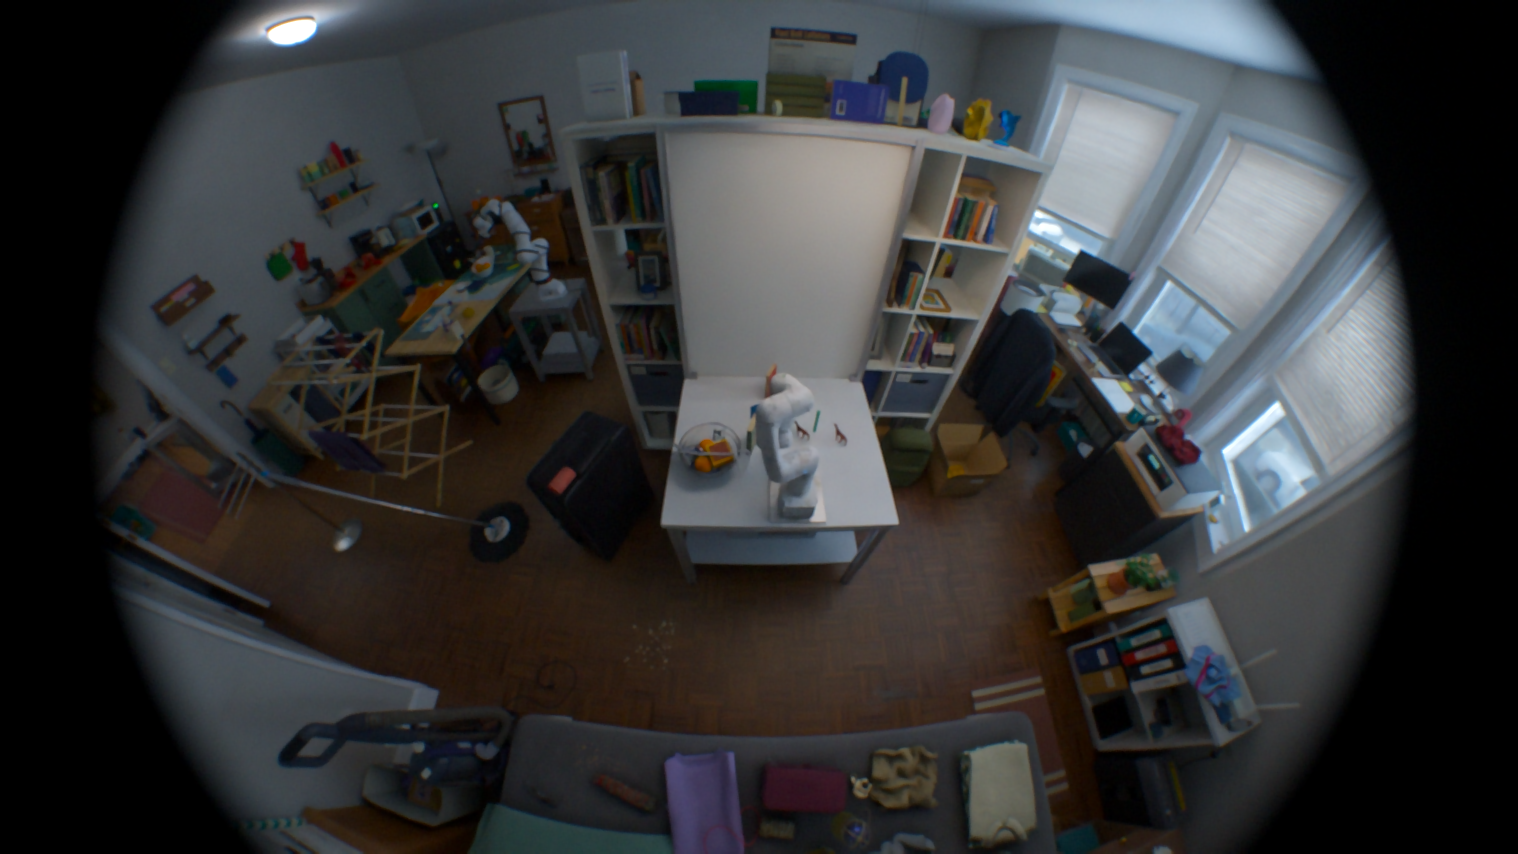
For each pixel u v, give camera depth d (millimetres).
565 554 1898
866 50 2790
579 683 1467
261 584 1476
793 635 1668
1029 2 1483
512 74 2838
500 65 2752
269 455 1857
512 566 1823
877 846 791
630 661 1557
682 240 1290
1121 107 1687
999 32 2309
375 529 1868
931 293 1708
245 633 867
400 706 1118
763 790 855
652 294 1585
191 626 467
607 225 1339
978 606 1731
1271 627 715
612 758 960
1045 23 1777
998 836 734
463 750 866
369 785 833
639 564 1889
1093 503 1741
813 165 1093
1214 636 876
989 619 1680
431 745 757
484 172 3572
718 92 1064
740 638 1655
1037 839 735
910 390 1997
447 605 1632
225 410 1588
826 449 1505
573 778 903
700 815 848
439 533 1906
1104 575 1362
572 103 3136
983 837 739
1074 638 1561
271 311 1901
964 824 806
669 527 1286
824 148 1051
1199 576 1196
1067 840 842
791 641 1649
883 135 987
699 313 1527
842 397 1708
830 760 979
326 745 746
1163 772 835
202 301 1357
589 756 956
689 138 1028
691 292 1453
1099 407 2422
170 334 1170
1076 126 1998
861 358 1690
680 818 821
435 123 3065
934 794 882
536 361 2667
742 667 1565
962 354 1784
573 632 1625
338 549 1726
